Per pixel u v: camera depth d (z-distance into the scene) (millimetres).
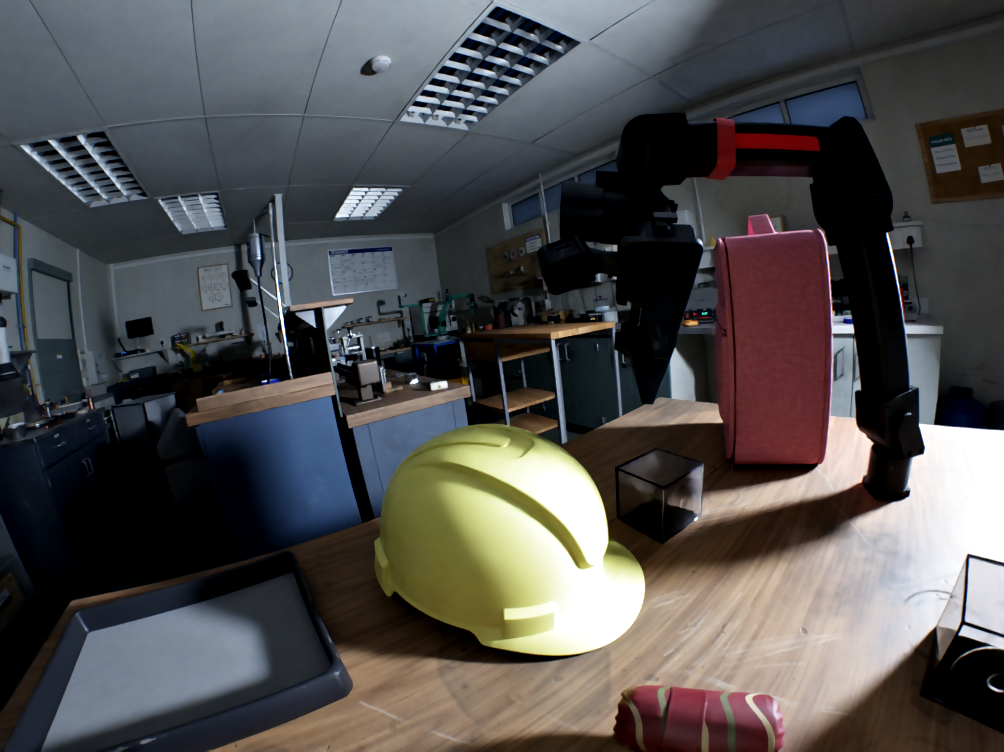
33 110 738
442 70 1803
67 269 2117
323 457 1377
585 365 2856
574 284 352
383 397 1715
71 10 490
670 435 680
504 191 4146
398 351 4875
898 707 102
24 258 1442
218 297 3988
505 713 199
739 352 466
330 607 321
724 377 489
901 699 106
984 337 1035
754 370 457
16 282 1200
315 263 4746
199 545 1563
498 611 258
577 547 271
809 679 157
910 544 227
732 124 293
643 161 311
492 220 4472
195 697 172
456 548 262
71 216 1742
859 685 132
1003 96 673
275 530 1248
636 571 329
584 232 350
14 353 1194
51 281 1839
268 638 259
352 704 204
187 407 3341
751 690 170
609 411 2729
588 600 287
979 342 1062
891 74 1115
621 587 305
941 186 1091
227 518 1140
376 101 1878
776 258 419
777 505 382
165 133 1455
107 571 1257
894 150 1261
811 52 1356
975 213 972
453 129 2421
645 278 244
